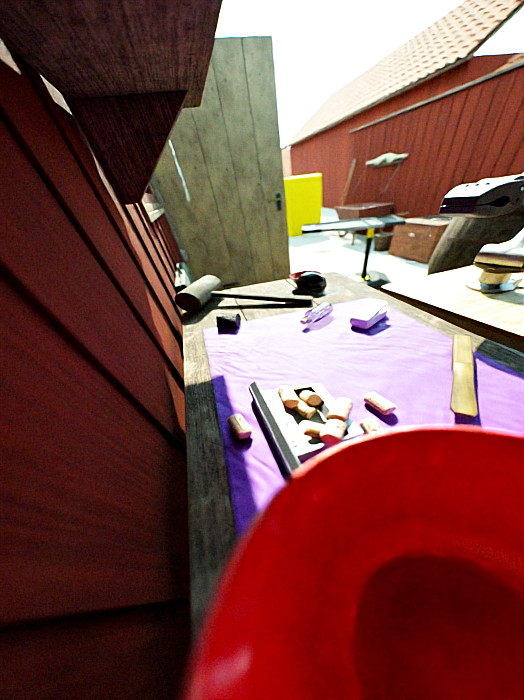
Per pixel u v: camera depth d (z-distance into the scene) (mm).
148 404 322
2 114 239
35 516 139
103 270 354
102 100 445
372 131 3787
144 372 370
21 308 182
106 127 469
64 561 137
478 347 453
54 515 150
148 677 176
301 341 531
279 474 290
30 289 186
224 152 1742
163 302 641
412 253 3108
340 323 579
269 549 149
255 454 316
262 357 496
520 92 2178
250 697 116
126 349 336
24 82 318
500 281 663
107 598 156
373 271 2571
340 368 441
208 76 1480
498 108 2350
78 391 211
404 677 162
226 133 1679
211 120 1614
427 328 521
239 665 117
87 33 281
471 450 180
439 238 2768
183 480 370
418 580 200
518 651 166
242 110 1619
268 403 342
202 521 260
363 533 214
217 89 1531
